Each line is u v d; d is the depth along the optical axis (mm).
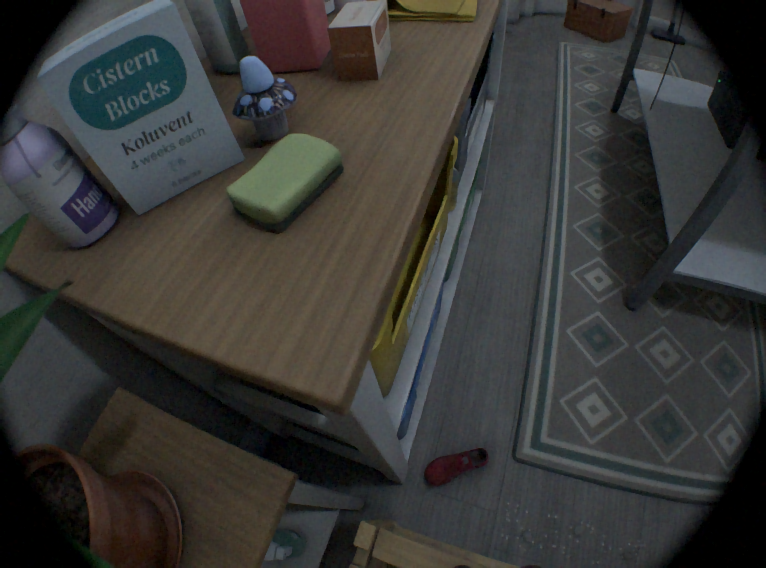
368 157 310
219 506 356
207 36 417
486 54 902
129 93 238
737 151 581
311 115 363
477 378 1001
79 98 220
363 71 386
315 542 655
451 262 1046
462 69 386
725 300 1019
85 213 271
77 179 258
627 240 1202
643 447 829
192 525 347
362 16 362
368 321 217
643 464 807
